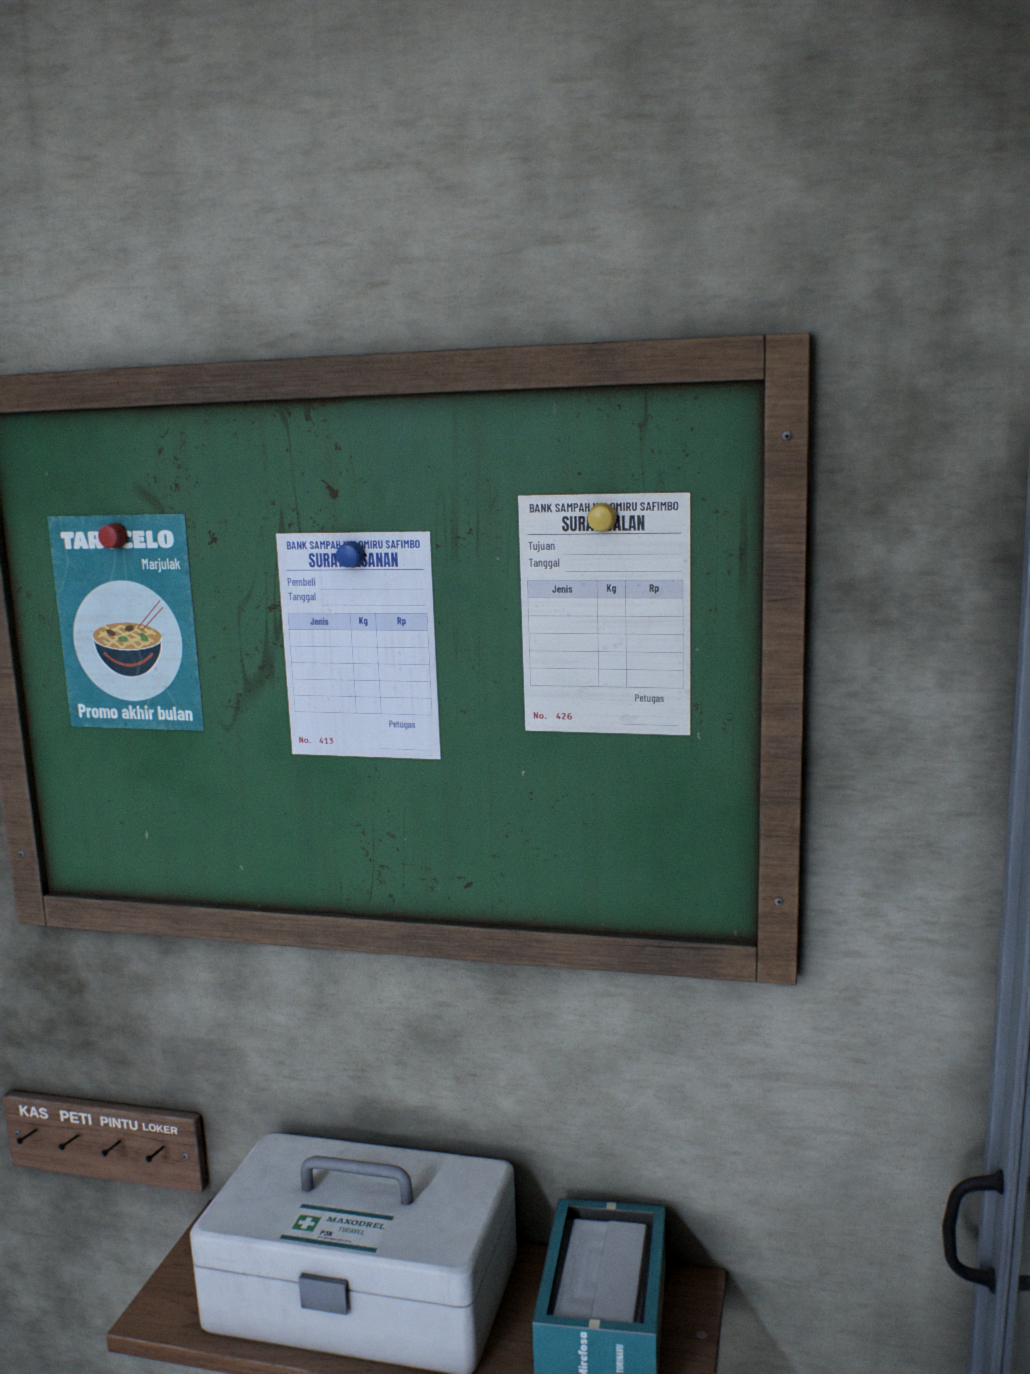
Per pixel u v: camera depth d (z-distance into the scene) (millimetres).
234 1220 1083
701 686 1026
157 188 1057
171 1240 1321
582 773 1069
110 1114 1281
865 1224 1115
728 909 1064
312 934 1160
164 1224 1318
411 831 1123
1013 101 882
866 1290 1130
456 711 1085
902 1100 1078
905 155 908
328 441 1058
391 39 980
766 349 942
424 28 972
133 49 1034
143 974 1249
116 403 1086
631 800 1064
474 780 1096
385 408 1039
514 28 955
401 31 977
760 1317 1164
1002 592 961
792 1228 1134
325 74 999
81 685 1174
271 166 1028
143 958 1245
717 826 1050
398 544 1063
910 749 1007
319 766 1131
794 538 968
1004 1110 1005
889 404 951
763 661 996
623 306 984
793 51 911
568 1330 996
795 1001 1082
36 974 1283
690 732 1037
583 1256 1091
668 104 941
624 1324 994
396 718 1100
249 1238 1058
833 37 902
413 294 1023
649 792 1058
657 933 1086
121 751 1180
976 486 948
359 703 1106
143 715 1164
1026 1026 945
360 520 1067
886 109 904
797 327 955
